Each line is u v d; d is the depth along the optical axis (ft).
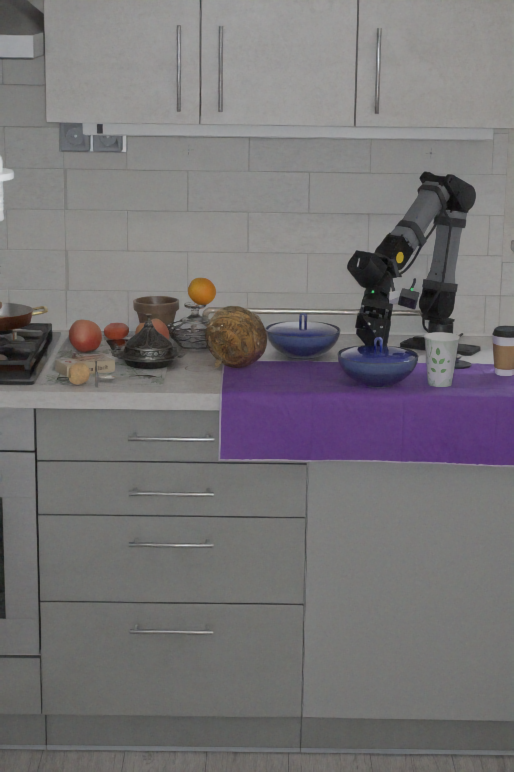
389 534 11.665
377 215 13.030
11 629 11.853
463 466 11.529
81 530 11.658
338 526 11.653
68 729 12.279
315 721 12.264
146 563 11.723
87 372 11.450
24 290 13.185
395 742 12.309
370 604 11.804
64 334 13.104
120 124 11.895
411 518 11.632
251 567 11.731
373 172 12.942
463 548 11.687
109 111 11.774
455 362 12.187
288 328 12.284
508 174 12.973
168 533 11.664
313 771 12.051
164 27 11.622
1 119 12.833
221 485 11.572
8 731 12.283
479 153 12.904
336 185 12.969
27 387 11.400
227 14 11.600
